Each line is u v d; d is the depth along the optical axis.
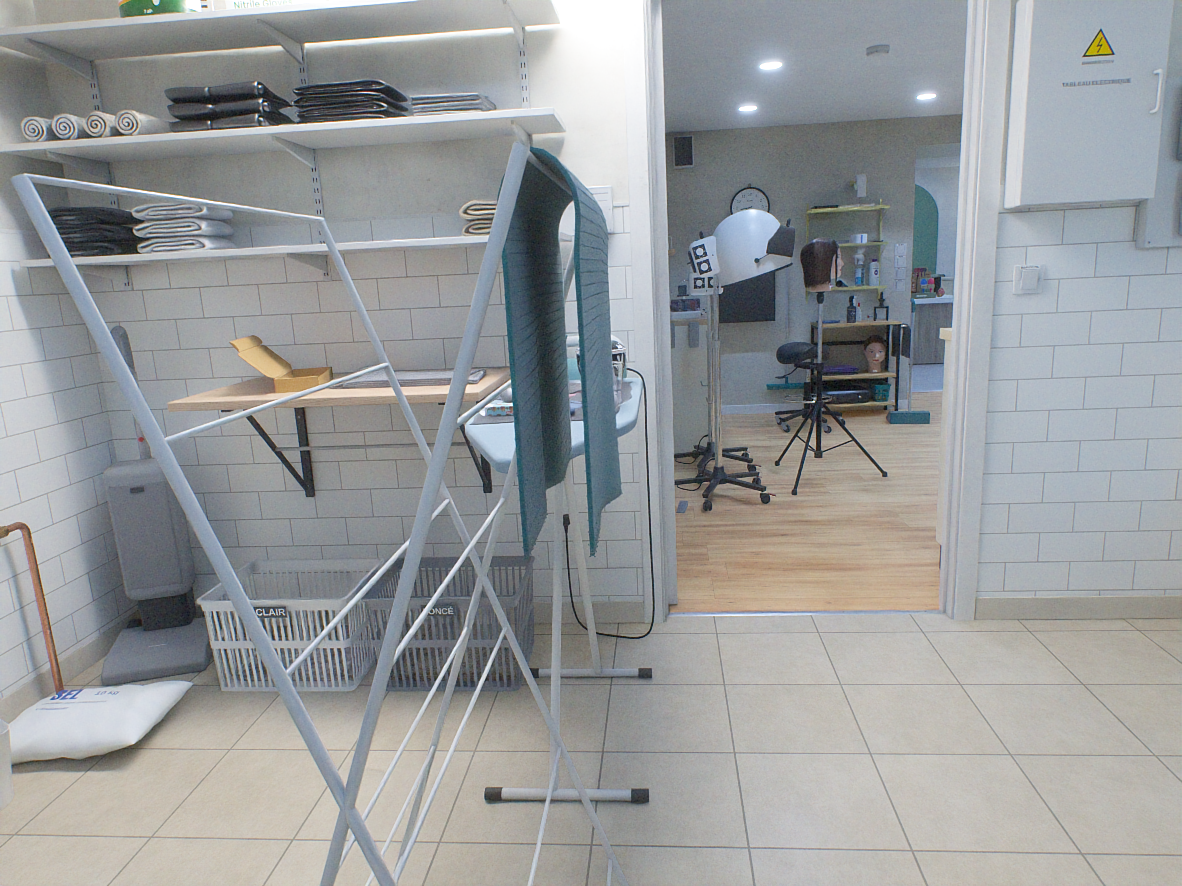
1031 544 2.537
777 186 6.003
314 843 1.713
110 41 2.264
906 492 4.051
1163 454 2.442
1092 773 1.817
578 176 2.409
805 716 2.101
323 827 1.762
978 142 2.296
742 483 4.025
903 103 5.291
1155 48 2.107
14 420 2.313
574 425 1.625
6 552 2.272
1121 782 1.782
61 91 2.482
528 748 2.019
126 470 2.485
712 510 3.910
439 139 2.384
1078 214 2.313
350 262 2.521
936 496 3.960
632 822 1.730
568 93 2.360
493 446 1.462
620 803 1.793
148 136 2.190
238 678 2.429
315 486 2.699
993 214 2.324
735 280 3.781
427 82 2.386
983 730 2.001
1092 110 2.152
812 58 4.000
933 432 5.393
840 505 3.890
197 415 2.678
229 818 1.807
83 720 2.067
